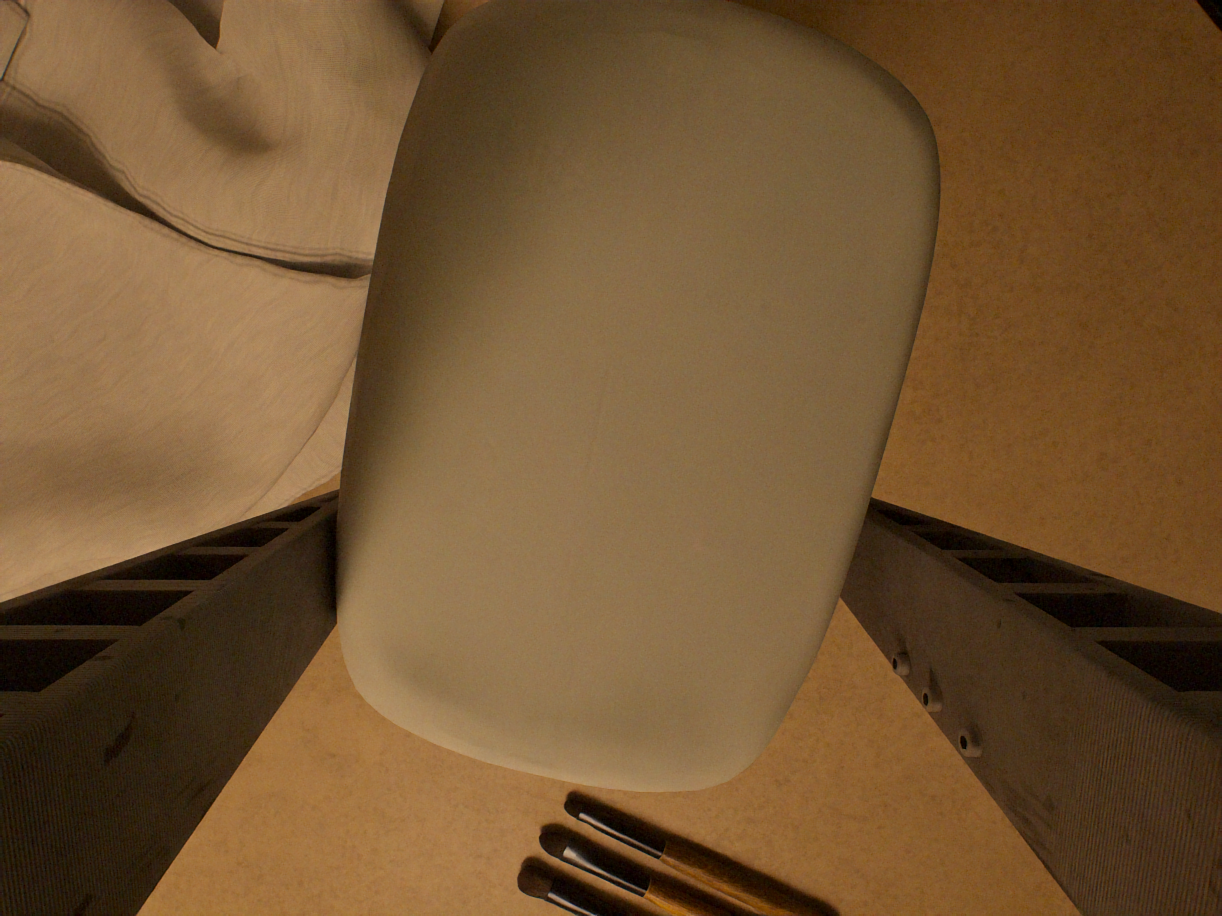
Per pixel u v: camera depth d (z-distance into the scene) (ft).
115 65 1.044
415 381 0.336
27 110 1.114
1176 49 1.066
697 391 0.336
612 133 0.325
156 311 1.109
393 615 0.349
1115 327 1.111
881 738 1.194
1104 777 0.200
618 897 1.243
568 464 0.342
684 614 0.346
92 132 1.073
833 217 0.324
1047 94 1.079
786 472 0.334
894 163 0.318
